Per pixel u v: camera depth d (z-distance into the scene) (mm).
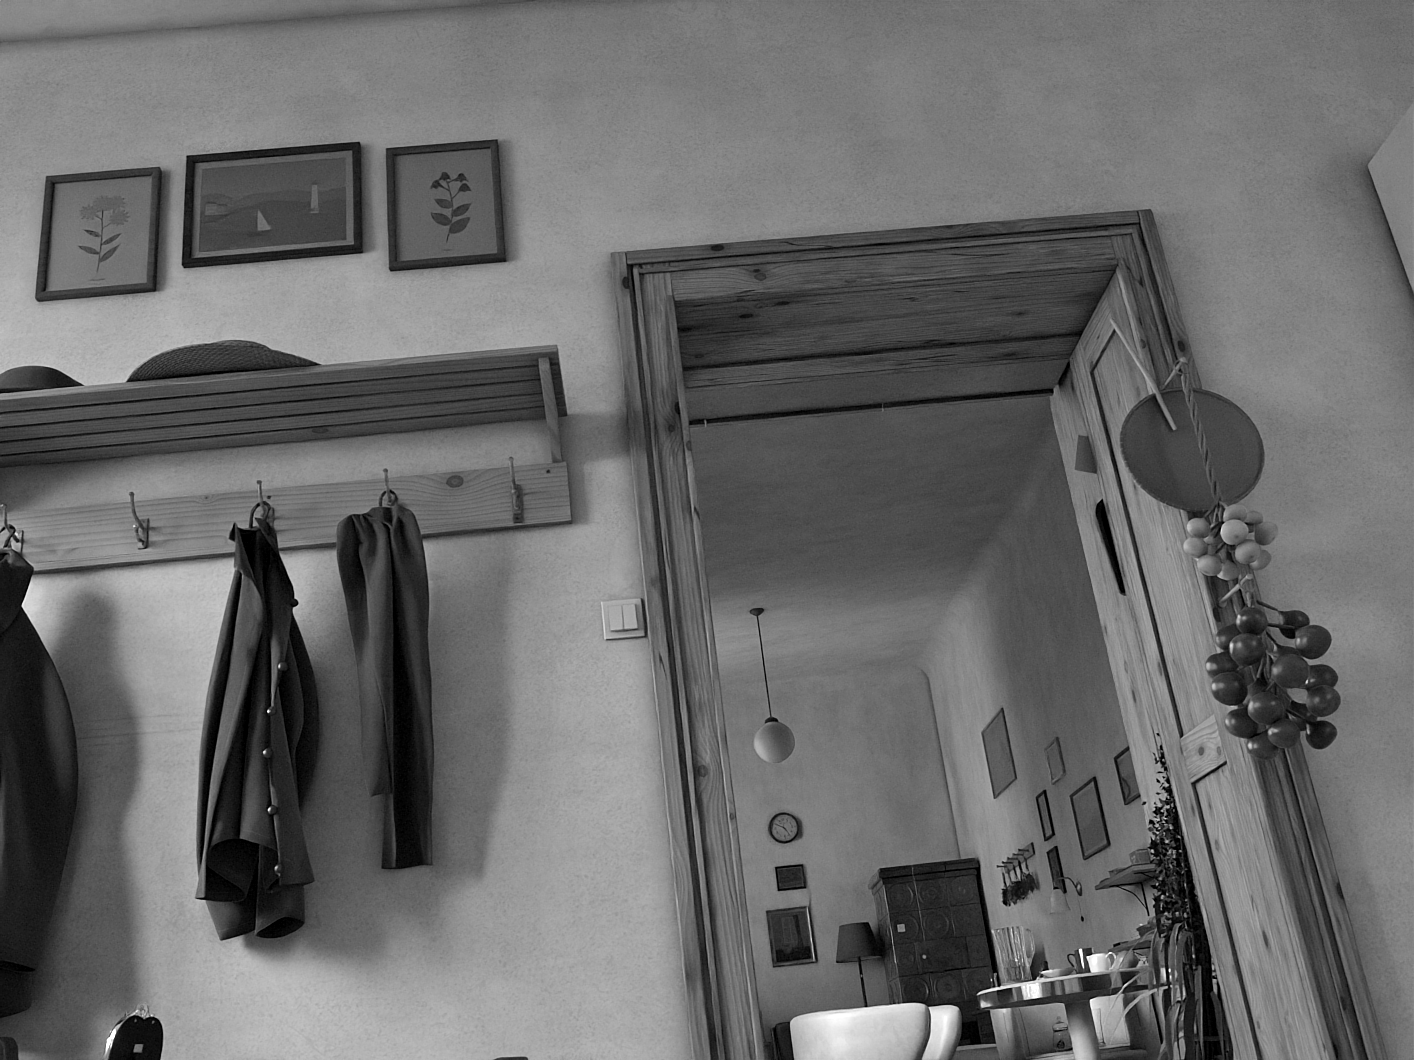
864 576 10058
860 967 11261
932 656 12019
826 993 11390
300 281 3101
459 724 2720
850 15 3427
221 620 2792
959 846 11838
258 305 3075
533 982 2537
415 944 2559
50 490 2893
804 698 12350
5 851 2449
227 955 2544
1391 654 2814
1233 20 3448
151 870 2600
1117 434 3269
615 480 2928
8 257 3110
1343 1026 2515
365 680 2646
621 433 2971
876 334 3327
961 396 3969
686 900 2570
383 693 2616
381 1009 2514
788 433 7755
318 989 2524
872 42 3395
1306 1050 2567
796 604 10463
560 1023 2511
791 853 11824
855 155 3263
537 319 3075
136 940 2550
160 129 3254
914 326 3311
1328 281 3156
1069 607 8323
